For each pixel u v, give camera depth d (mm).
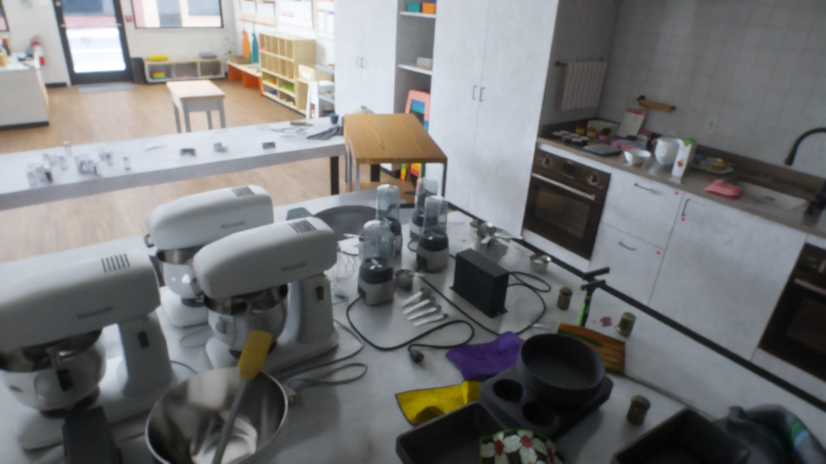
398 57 4589
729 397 1146
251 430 958
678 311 2852
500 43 3484
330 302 1225
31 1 7997
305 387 1120
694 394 1152
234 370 969
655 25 3210
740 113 2916
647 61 3311
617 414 1087
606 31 3406
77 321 896
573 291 1543
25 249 3478
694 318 2780
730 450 902
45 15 8203
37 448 930
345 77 5409
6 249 3464
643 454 911
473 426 1011
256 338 985
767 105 2790
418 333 1318
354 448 976
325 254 1136
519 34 3328
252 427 961
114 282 917
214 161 3079
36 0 8053
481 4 3546
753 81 2821
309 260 1113
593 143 3327
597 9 3262
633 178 2903
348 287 1505
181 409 920
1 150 5439
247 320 1056
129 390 1027
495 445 943
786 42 2644
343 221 2317
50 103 7585
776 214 2324
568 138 3287
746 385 1186
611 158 3026
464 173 4128
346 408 1069
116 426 991
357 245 1494
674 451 952
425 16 4127
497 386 1076
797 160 2729
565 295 1423
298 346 1202
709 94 3036
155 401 1030
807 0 2523
